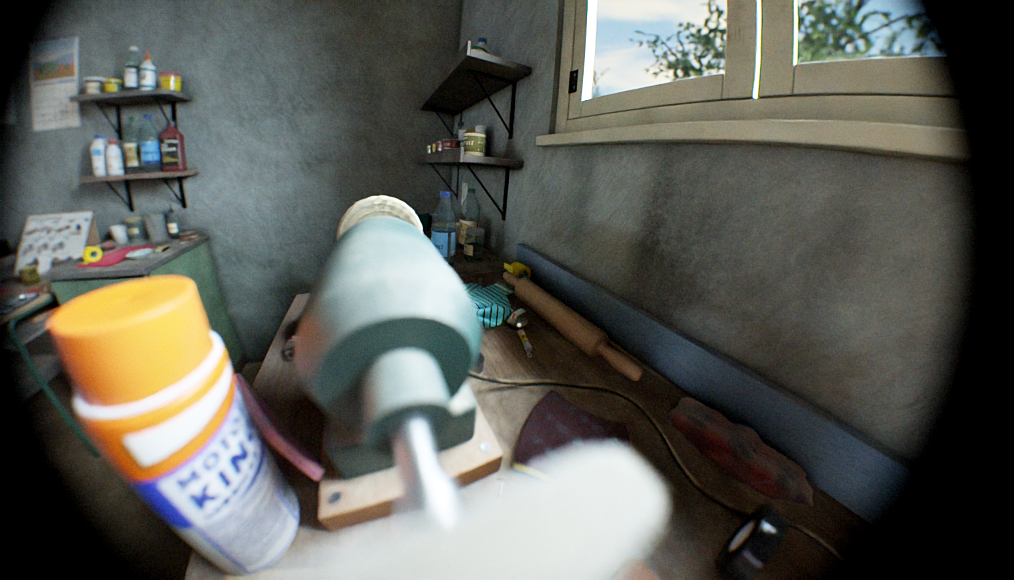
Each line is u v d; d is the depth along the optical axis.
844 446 0.121
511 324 0.475
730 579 0.084
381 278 0.131
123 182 0.674
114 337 0.057
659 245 0.379
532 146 0.700
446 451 0.206
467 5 1.106
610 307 0.454
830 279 0.171
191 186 0.847
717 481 0.178
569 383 0.337
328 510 0.137
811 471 0.142
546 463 0.208
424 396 0.103
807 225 0.193
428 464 0.082
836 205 0.165
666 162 0.358
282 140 1.002
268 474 0.123
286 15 0.840
